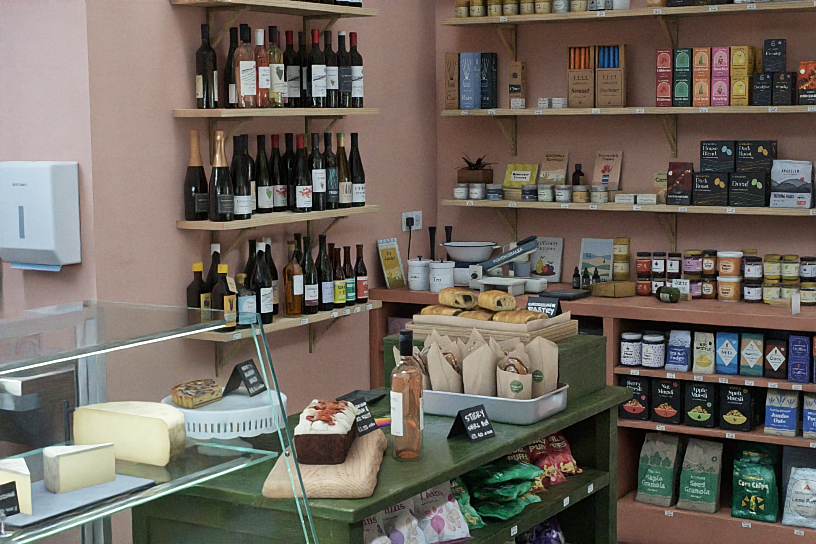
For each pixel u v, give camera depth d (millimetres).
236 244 5363
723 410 5413
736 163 5667
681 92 5736
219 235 5248
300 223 5707
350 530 2932
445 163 6580
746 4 5542
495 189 6218
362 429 3372
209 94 5056
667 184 5807
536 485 3858
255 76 5086
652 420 5568
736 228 5882
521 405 3618
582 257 6237
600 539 4115
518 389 3636
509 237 6443
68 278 4800
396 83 6271
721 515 5449
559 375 3844
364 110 5667
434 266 5977
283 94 5423
